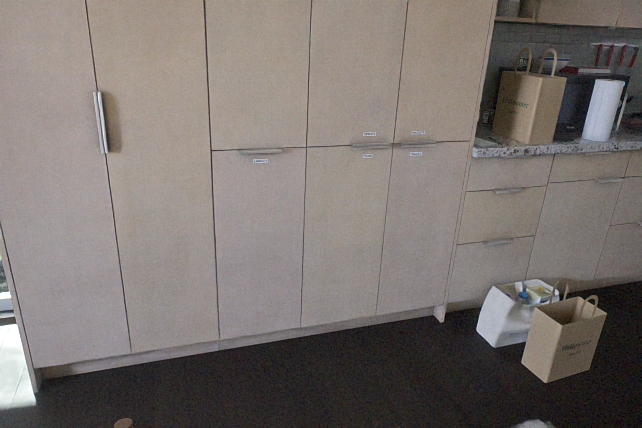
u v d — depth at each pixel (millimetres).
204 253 1839
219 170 1736
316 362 2065
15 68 1422
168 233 1763
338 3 1649
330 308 2133
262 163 1778
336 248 2024
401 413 1815
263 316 2035
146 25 1489
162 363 2017
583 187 2346
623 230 2560
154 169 1661
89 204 1635
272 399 1853
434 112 1928
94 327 1809
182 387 1892
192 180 1718
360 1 1670
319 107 1767
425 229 2136
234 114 1678
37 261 1652
